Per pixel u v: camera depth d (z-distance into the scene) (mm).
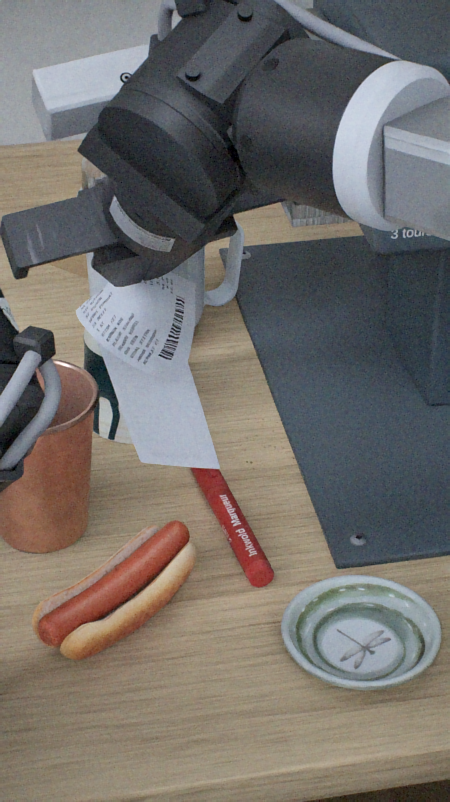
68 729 830
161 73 530
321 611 895
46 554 958
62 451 907
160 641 890
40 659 877
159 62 535
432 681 861
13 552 960
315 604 895
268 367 1135
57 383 538
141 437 854
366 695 852
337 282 1246
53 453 904
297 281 1248
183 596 924
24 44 1319
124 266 723
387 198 485
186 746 819
